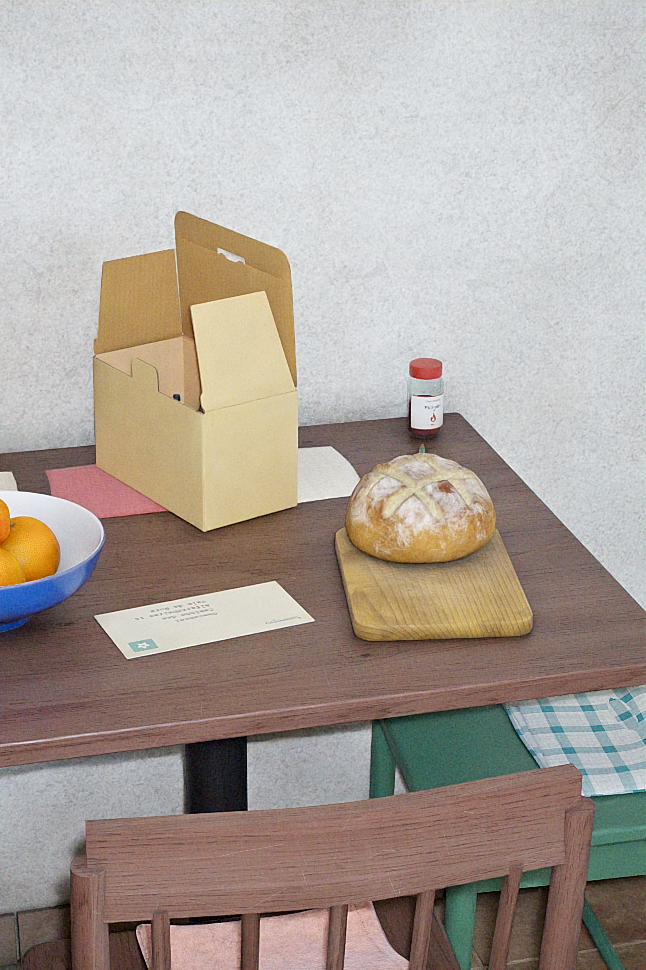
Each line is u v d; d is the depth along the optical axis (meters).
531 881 2.207
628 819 2.203
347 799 2.747
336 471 2.358
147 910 1.432
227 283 2.262
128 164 2.327
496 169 2.451
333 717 1.846
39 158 2.297
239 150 2.356
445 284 2.491
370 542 2.074
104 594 2.048
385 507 2.063
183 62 2.298
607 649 1.942
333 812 1.429
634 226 2.530
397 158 2.412
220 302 2.147
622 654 1.933
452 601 1.998
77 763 2.613
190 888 1.429
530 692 1.894
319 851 1.432
